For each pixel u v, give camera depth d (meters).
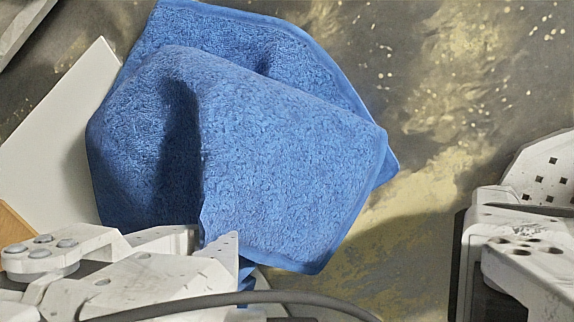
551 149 0.232
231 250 0.180
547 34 0.239
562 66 0.239
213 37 0.296
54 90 0.349
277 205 0.222
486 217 0.163
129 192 0.271
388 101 0.271
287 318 0.143
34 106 0.362
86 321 0.101
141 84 0.259
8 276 0.140
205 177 0.203
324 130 0.238
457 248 0.188
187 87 0.229
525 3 0.241
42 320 0.098
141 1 0.316
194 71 0.229
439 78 0.260
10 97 0.369
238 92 0.222
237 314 0.141
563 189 0.233
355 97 0.273
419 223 0.275
